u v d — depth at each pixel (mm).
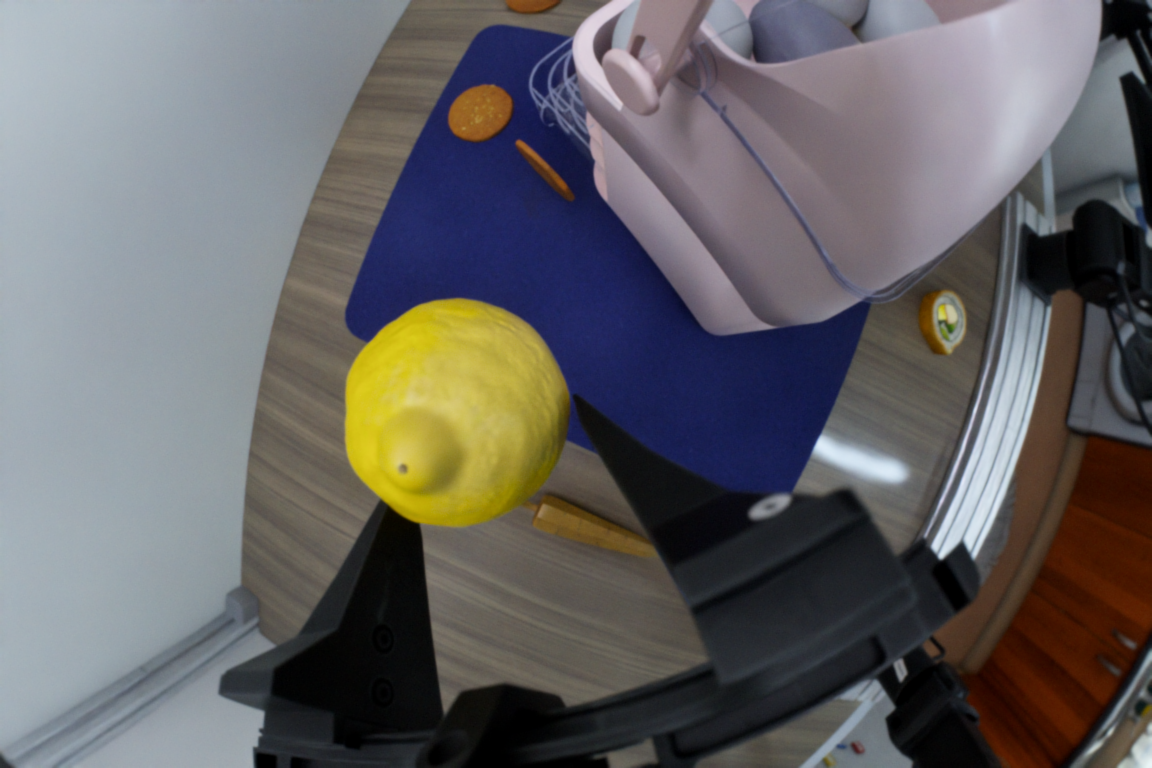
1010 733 387
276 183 340
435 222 369
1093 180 391
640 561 356
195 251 280
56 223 142
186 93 200
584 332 350
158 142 199
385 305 383
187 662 319
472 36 353
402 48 368
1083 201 464
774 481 327
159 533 307
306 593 437
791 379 319
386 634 93
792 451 322
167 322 275
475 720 51
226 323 347
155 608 301
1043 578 681
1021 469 878
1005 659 679
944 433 289
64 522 187
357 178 386
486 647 392
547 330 356
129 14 114
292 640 79
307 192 387
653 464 83
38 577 150
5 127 72
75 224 158
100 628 216
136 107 165
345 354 398
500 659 390
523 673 387
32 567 145
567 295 351
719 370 331
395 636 96
